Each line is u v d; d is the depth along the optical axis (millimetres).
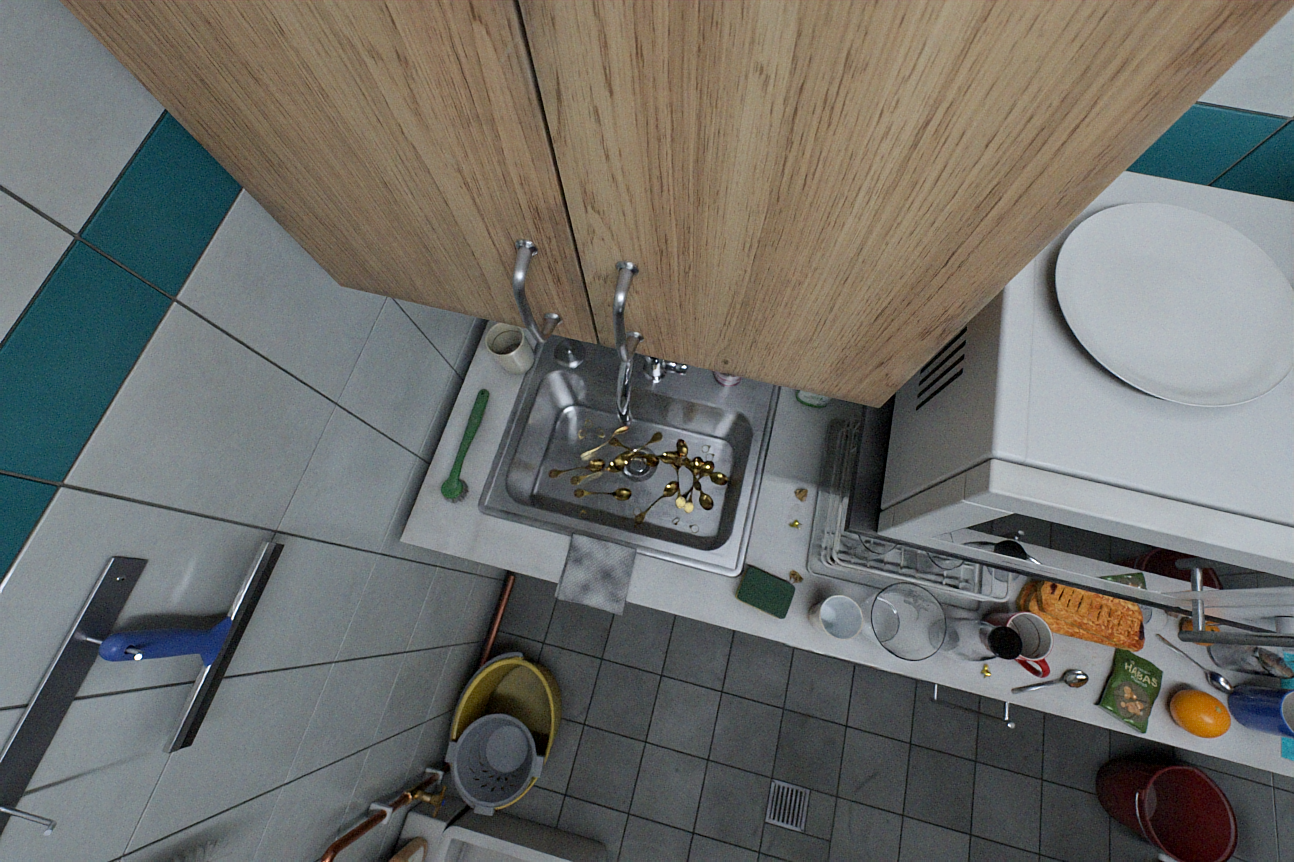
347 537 969
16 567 493
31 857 566
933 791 1727
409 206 493
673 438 1352
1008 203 335
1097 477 451
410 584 1244
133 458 572
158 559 626
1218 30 230
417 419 1105
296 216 558
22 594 503
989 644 855
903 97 290
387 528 1091
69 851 605
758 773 1745
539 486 1316
